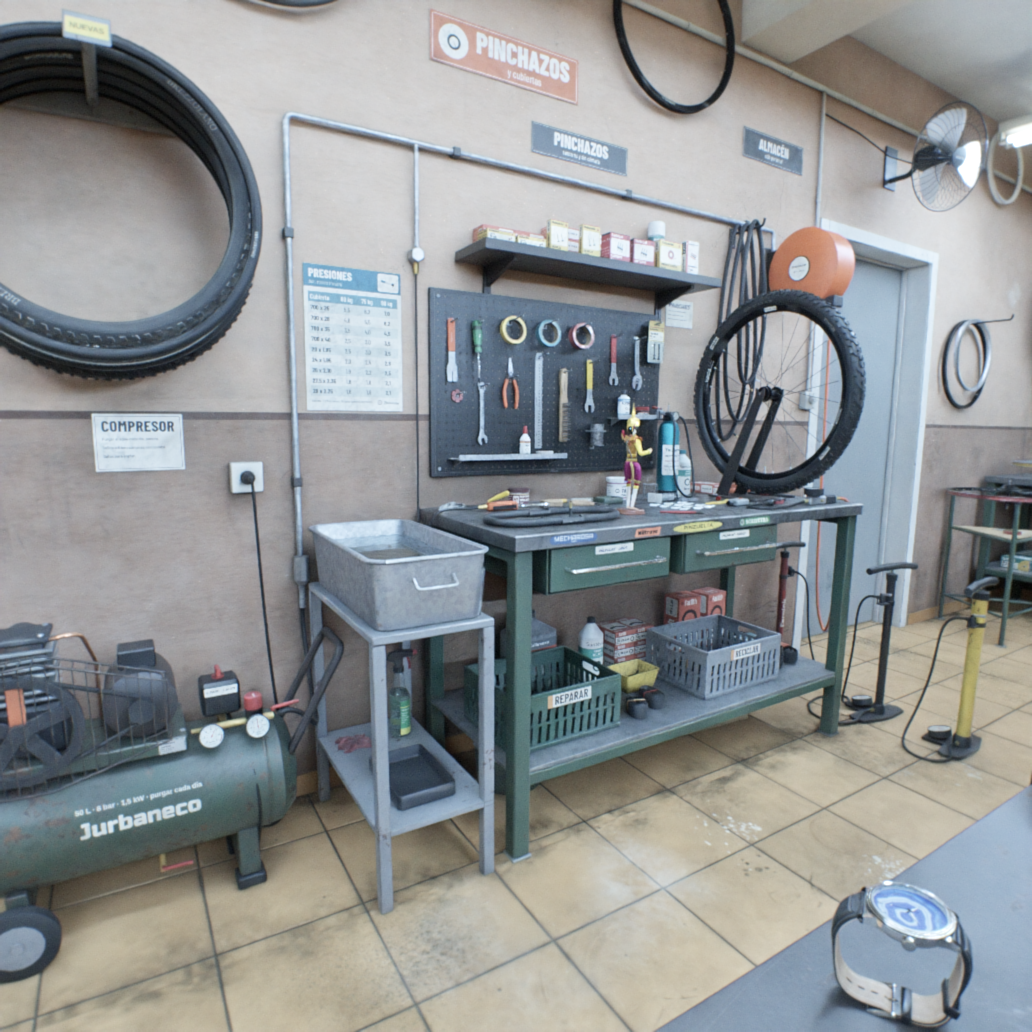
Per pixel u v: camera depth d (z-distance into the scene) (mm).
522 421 2295
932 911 319
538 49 2151
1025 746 2396
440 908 1585
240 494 1861
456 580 1535
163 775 1491
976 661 2315
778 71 2737
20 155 1497
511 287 2223
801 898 1621
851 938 374
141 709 1424
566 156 2261
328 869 1719
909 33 2921
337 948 1453
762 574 3119
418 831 1891
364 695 2140
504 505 2057
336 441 1984
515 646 1669
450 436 2159
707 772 2230
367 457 2041
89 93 1472
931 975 346
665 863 1758
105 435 1665
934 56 3099
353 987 1350
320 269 1888
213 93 1688
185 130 1580
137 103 1540
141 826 1449
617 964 1419
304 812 1974
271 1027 1250
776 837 1870
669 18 2389
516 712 1695
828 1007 327
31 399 1576
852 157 3077
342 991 1339
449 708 2119
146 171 1635
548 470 2379
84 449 1648
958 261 3692
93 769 1446
